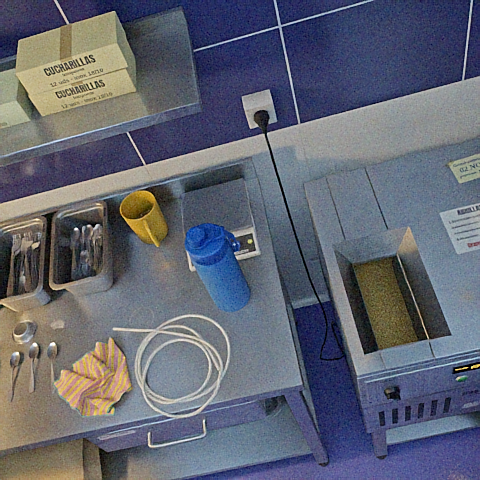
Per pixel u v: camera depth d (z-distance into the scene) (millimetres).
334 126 1674
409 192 1568
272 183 1838
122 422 1388
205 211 1612
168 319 1514
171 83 1217
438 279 1412
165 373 1432
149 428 1436
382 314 1582
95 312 1578
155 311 1537
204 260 1281
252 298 1493
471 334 1321
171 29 1321
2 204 1747
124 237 1699
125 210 1612
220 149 1686
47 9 1270
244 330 1448
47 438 1409
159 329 1495
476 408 1655
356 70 1521
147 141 1622
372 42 1457
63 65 1155
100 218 1701
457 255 1435
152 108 1187
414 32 1450
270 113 1529
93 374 1453
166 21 1311
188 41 1282
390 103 1631
